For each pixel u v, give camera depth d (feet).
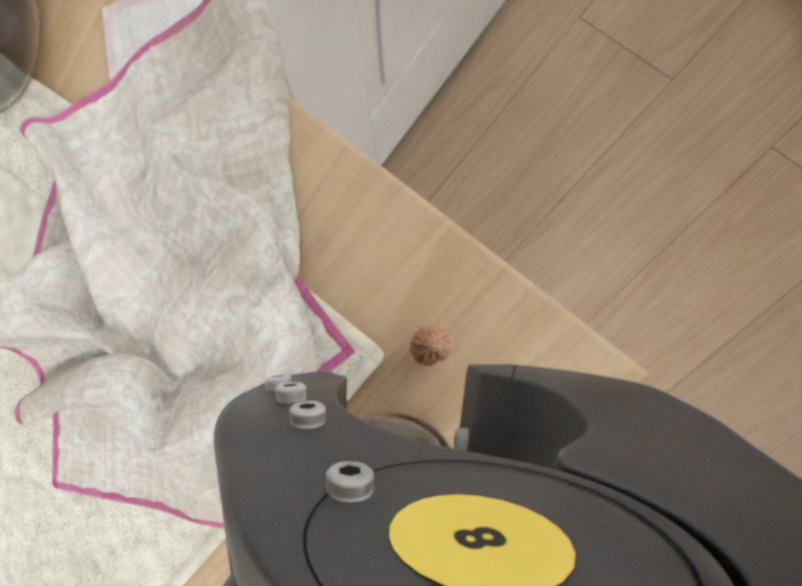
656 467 0.205
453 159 3.133
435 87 2.995
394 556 0.175
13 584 1.022
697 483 0.192
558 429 0.289
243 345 0.664
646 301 2.941
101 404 0.751
